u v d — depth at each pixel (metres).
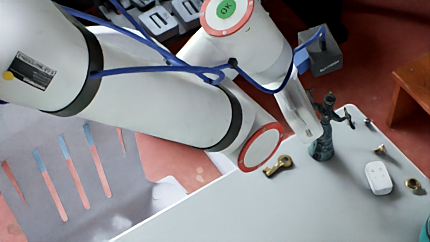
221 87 0.940
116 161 1.561
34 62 0.657
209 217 1.239
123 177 1.596
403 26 2.474
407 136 2.245
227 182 1.274
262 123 0.977
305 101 1.155
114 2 0.979
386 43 2.435
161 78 0.802
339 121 1.215
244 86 2.334
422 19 2.492
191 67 0.745
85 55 0.693
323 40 1.117
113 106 0.748
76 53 0.683
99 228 1.602
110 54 0.732
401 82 2.079
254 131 0.971
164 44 2.017
